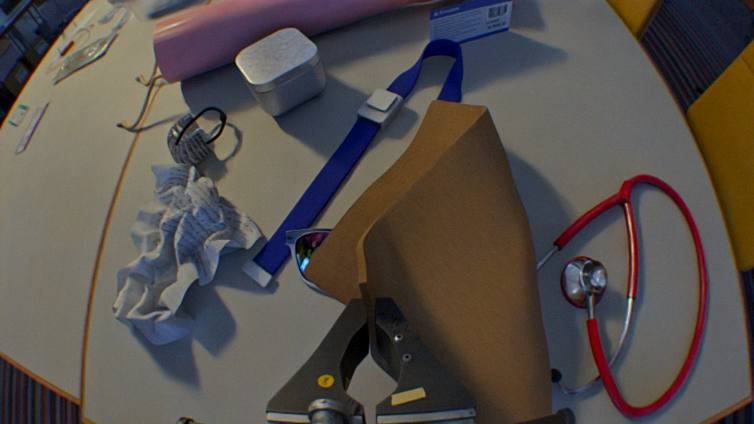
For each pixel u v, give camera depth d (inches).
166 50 13.48
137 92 17.05
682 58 53.99
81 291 11.75
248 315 10.82
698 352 7.98
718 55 55.08
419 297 8.43
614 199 10.73
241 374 9.97
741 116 15.06
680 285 9.27
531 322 8.21
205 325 10.77
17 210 14.84
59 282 12.07
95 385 9.85
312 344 10.25
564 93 13.55
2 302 11.91
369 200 10.15
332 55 15.77
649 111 12.81
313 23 14.99
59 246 12.98
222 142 14.13
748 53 12.86
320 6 14.44
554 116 13.03
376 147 13.10
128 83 17.76
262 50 12.99
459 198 8.99
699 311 8.49
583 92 13.52
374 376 9.66
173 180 12.95
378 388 9.49
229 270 11.57
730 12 68.89
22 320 11.31
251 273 11.20
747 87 13.81
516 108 13.35
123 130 15.71
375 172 12.63
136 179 13.97
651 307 9.21
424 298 8.43
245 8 13.81
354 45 15.96
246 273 11.23
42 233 13.56
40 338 10.83
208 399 9.63
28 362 10.25
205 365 10.16
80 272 12.18
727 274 8.89
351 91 14.53
